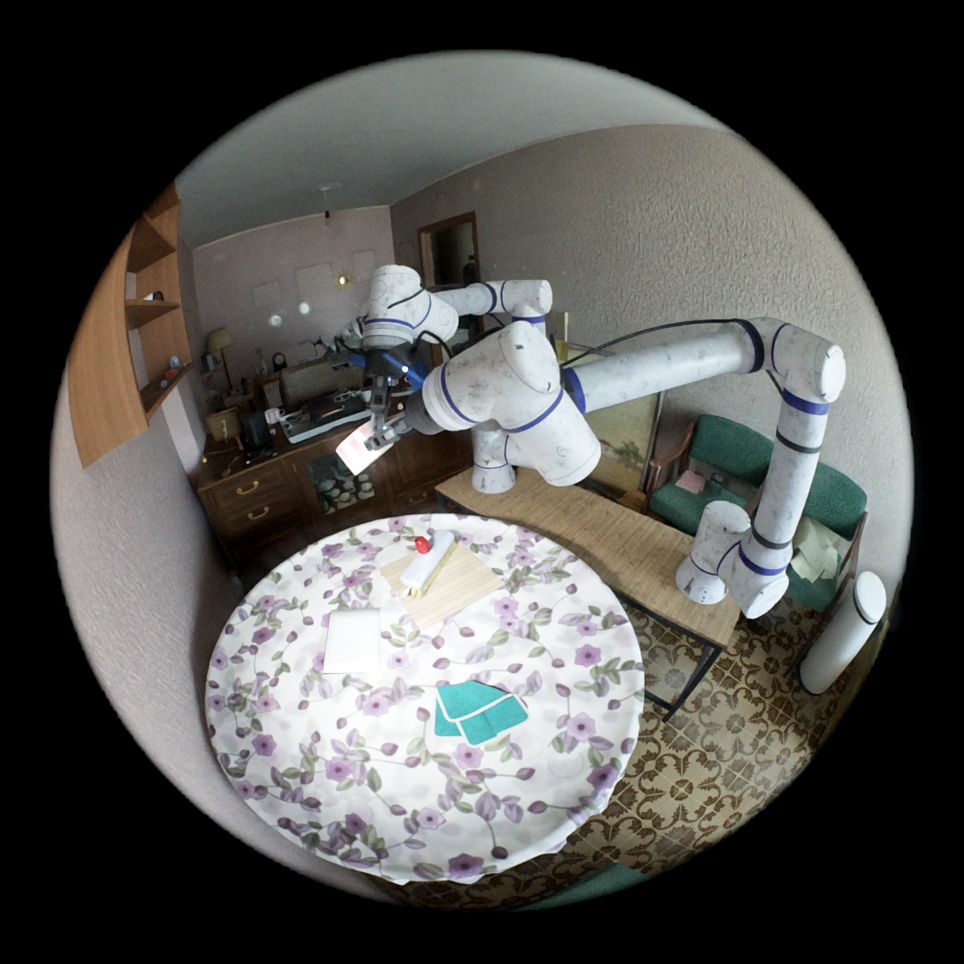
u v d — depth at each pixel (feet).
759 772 2.661
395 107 3.684
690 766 3.265
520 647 2.785
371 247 13.238
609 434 8.163
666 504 5.651
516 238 8.299
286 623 3.045
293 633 2.950
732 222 4.013
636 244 5.838
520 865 2.480
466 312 3.611
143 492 2.965
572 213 6.623
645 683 4.566
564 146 5.696
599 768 1.839
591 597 3.139
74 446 1.403
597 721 2.159
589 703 2.293
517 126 5.183
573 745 2.030
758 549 2.397
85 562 1.296
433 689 2.505
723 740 3.429
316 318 13.359
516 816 1.622
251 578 5.256
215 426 5.476
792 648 4.279
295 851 1.529
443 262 22.920
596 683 2.426
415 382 1.787
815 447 1.763
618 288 6.685
